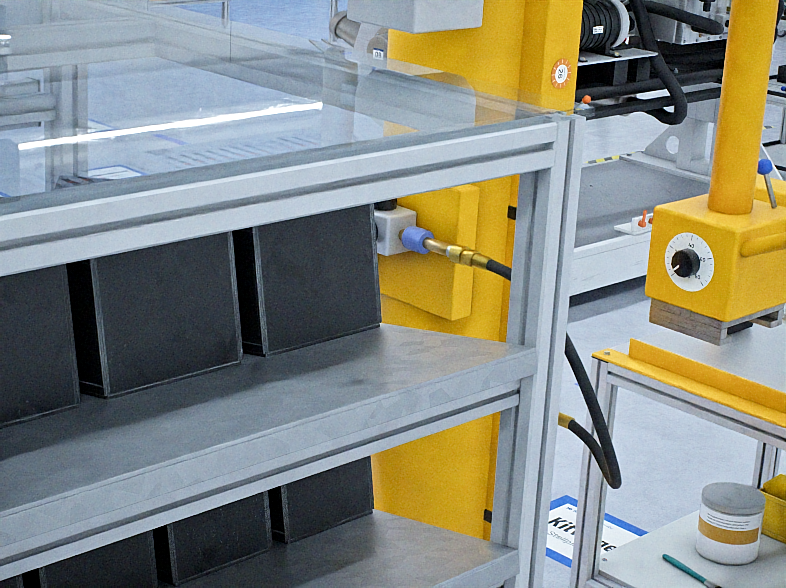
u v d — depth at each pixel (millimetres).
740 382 2793
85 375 1361
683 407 2837
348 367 1400
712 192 2163
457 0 1931
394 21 1914
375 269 1540
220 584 1453
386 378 1352
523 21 2077
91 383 1355
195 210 1131
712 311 2134
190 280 1390
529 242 1423
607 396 2973
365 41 5263
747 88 2098
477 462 2267
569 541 4006
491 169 1321
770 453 3464
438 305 2155
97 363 1344
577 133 1386
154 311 1367
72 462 1171
